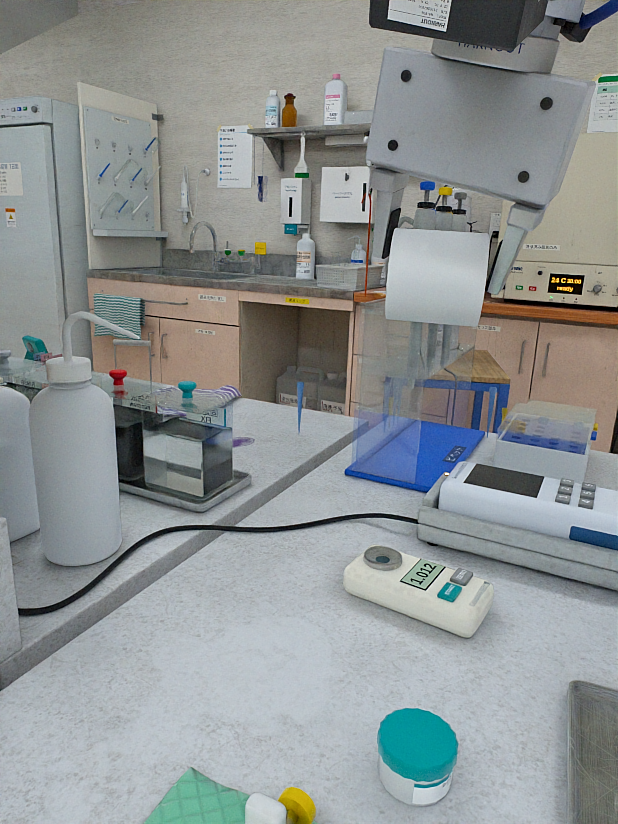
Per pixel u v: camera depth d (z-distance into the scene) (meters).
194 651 0.419
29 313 3.054
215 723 0.358
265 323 2.828
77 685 0.383
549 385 2.129
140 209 3.191
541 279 2.068
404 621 0.460
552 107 0.311
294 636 0.438
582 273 2.006
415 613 0.456
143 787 0.315
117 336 2.897
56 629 0.438
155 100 3.214
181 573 0.513
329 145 2.765
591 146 1.908
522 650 0.432
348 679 0.398
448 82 0.329
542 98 0.312
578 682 0.386
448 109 0.335
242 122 3.014
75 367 0.485
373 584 0.472
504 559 0.539
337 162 2.841
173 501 0.633
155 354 2.898
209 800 0.306
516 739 0.354
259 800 0.252
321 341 3.086
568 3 0.291
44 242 2.889
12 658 0.407
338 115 2.630
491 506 0.546
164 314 2.814
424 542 0.581
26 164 2.823
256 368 2.819
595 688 0.383
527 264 2.077
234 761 0.332
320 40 2.742
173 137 3.217
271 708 0.371
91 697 0.374
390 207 0.387
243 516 0.656
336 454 0.806
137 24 3.155
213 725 0.356
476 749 0.346
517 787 0.323
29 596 0.473
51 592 0.479
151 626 0.443
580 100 0.304
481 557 0.557
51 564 0.519
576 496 0.541
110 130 2.928
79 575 0.504
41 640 0.427
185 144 3.194
